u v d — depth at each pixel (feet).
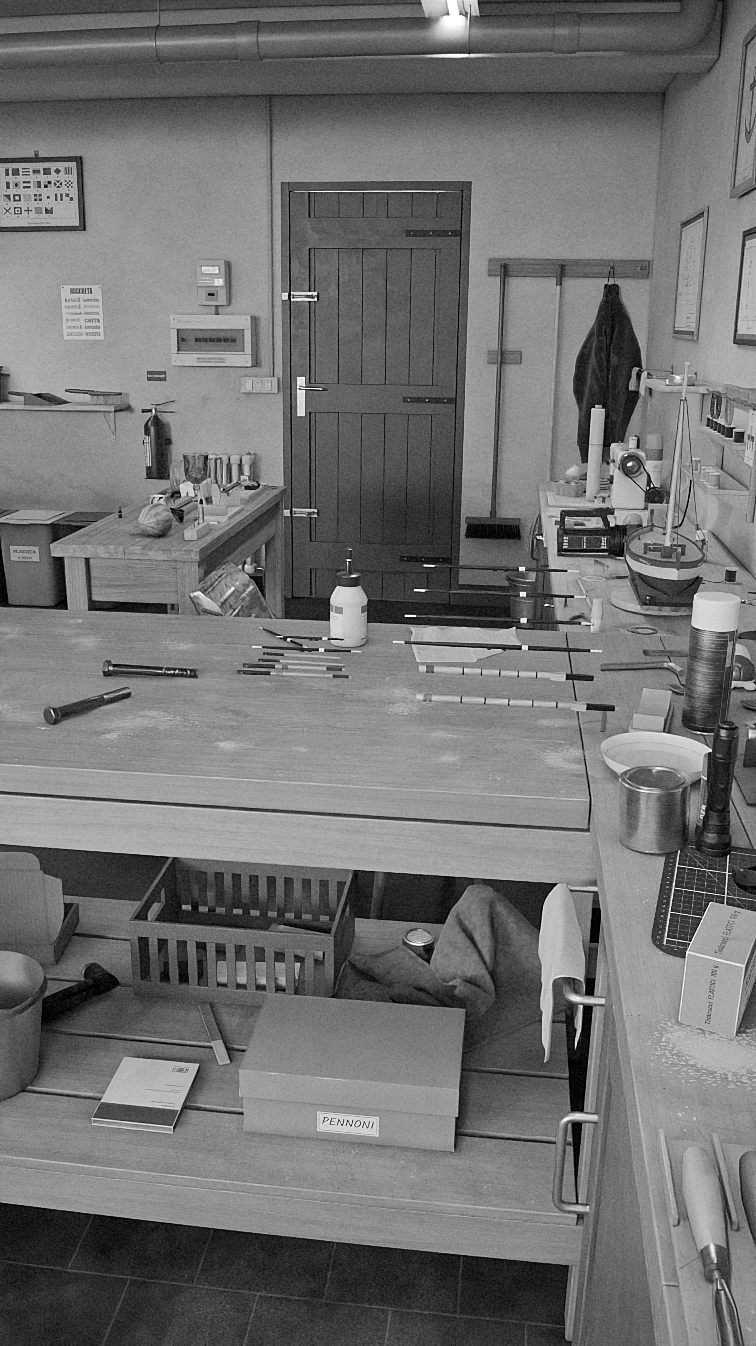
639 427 17.555
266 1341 5.160
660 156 16.360
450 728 5.015
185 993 6.412
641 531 8.571
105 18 12.167
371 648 6.215
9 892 6.605
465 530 18.386
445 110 16.541
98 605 18.260
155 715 5.134
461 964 6.374
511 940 6.581
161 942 6.890
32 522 17.889
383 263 17.374
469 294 17.284
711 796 3.777
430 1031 5.562
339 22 11.277
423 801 4.370
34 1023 5.567
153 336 18.080
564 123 16.391
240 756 4.667
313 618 17.827
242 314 17.802
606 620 7.627
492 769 4.562
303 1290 5.448
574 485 13.392
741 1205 2.270
